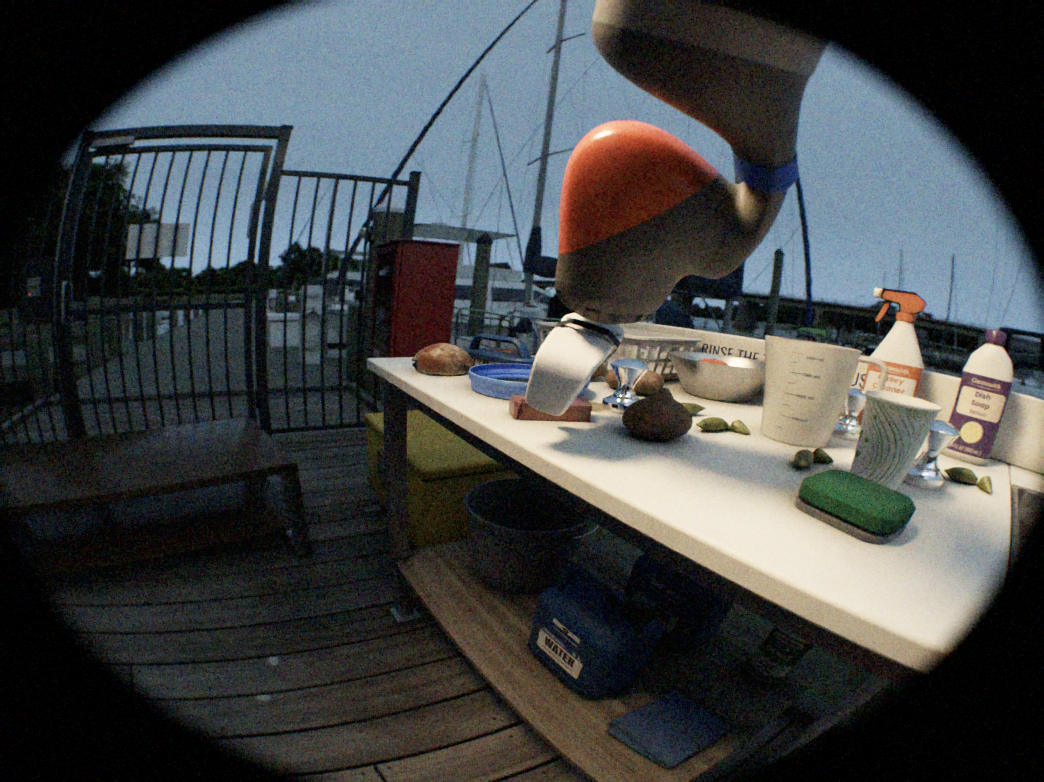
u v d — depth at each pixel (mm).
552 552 873
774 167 215
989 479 309
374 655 922
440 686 836
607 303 357
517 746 648
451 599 890
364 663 884
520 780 537
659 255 302
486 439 494
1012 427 392
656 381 689
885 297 509
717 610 680
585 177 279
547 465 402
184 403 2977
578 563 1077
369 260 3527
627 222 285
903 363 490
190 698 595
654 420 449
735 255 293
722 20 116
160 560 1120
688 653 716
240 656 803
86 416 2351
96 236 23902
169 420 2541
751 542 254
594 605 642
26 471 811
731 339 841
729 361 824
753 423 573
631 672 597
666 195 264
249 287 2002
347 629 1010
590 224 303
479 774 551
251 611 999
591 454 417
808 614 193
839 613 176
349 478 2039
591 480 356
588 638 579
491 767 576
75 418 1640
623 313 365
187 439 1319
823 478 298
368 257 3528
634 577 816
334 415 3060
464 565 1037
